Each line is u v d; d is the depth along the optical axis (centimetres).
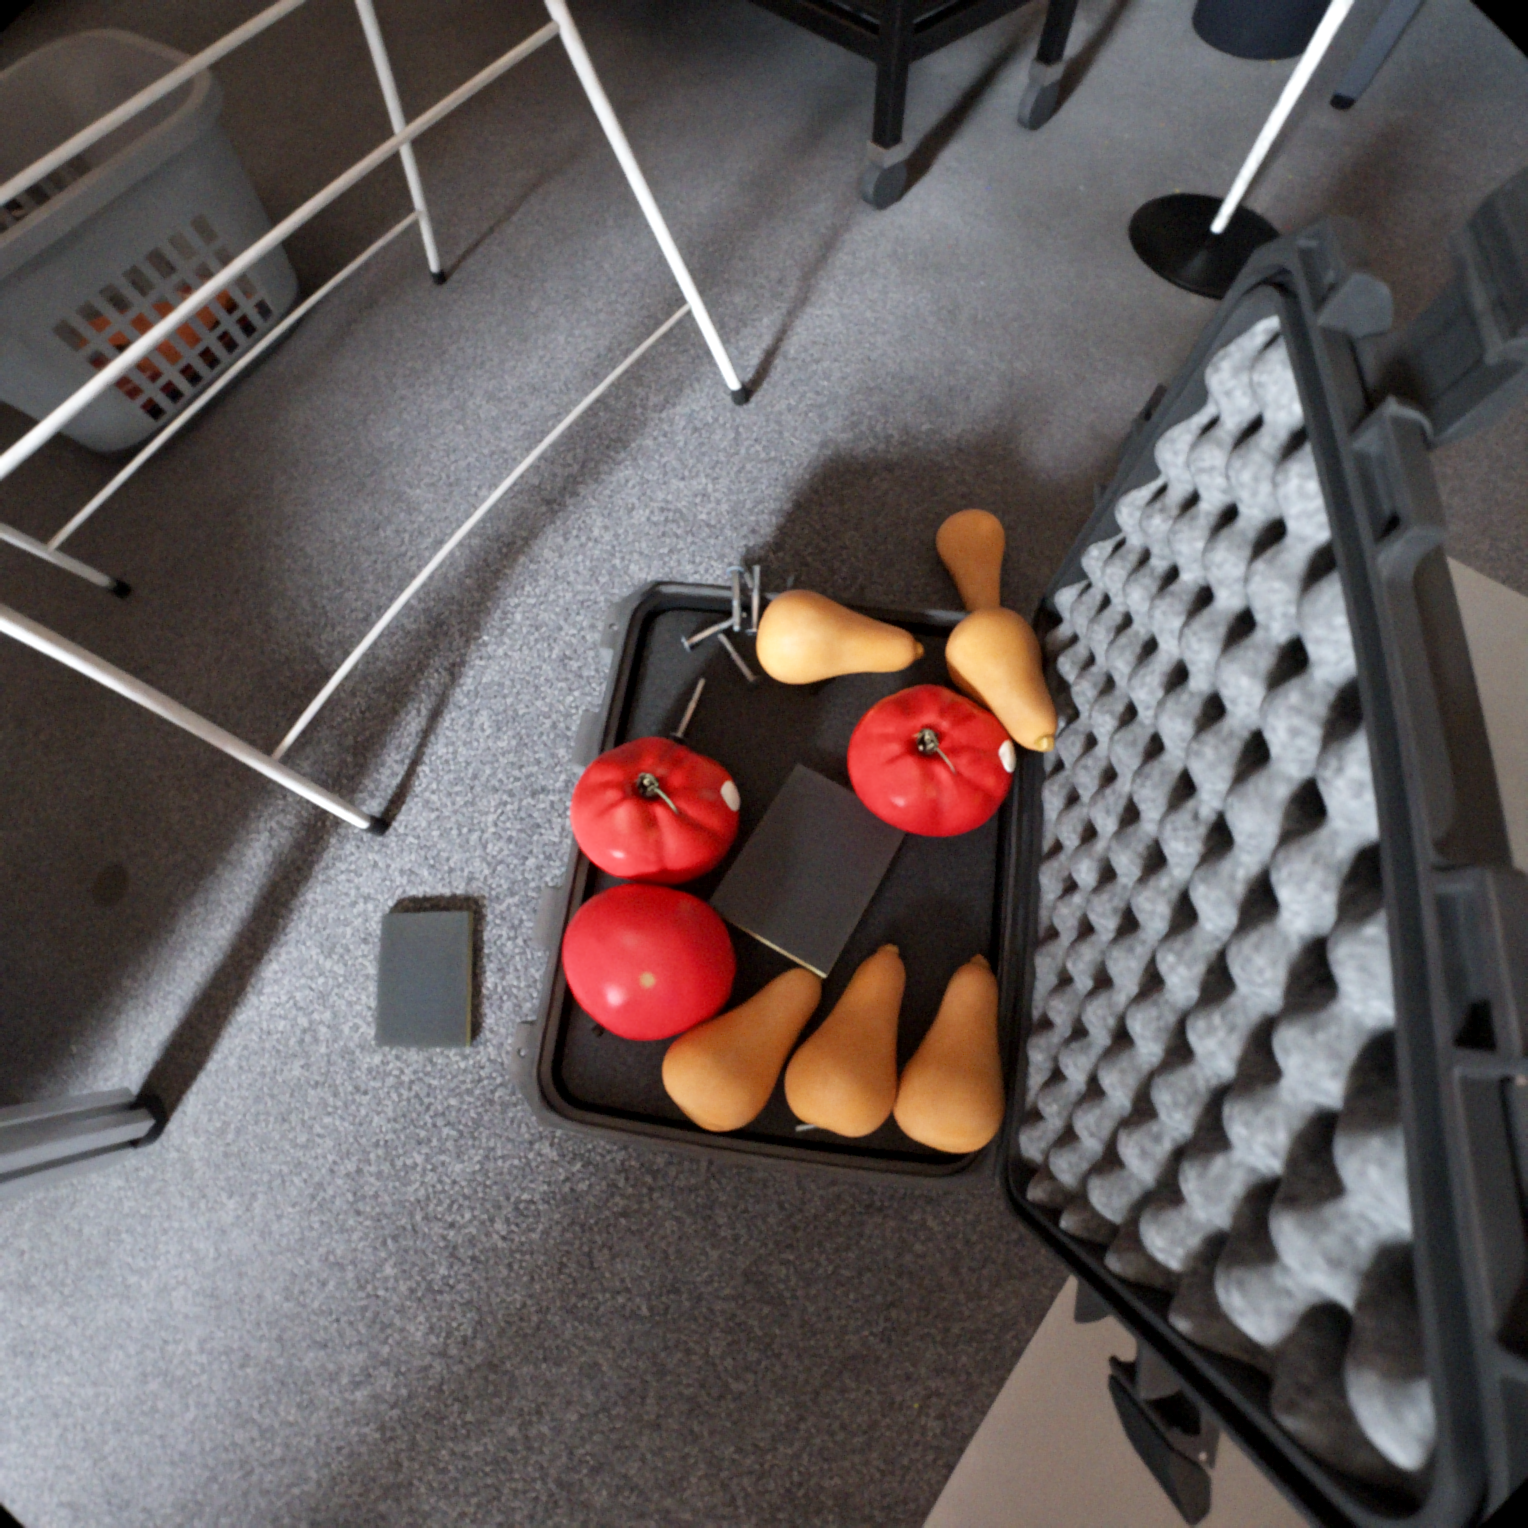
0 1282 52.1
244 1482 46.8
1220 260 80.9
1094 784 37.6
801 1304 49.4
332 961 59.7
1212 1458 20.5
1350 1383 13.6
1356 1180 14.5
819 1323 48.9
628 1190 52.8
